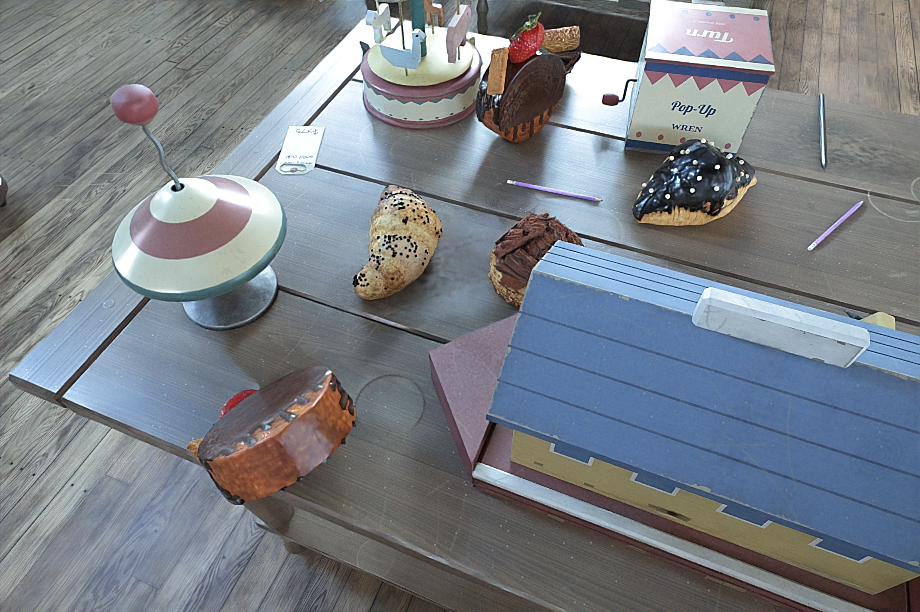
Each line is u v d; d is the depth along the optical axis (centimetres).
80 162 198.1
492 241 68.1
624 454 36.7
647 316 37.4
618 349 37.6
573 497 46.3
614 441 37.0
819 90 216.3
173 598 115.5
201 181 53.9
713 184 63.9
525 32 67.9
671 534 44.4
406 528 48.5
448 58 77.3
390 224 61.8
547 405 38.1
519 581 45.9
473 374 51.5
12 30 253.0
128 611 114.2
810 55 230.7
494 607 95.4
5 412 141.1
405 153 78.3
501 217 70.5
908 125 80.0
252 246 53.7
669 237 68.1
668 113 72.4
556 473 46.5
